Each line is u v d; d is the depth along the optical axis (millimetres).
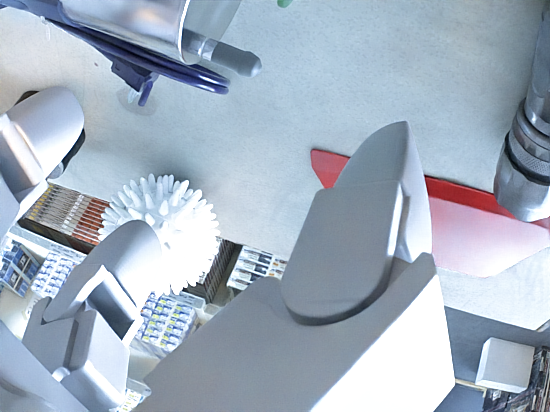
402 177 76
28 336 131
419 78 185
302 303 61
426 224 82
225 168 294
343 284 61
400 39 172
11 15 231
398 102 201
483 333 2354
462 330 2407
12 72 281
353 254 64
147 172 333
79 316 136
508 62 159
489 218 235
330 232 70
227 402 52
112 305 154
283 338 57
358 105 212
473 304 328
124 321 159
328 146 243
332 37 184
